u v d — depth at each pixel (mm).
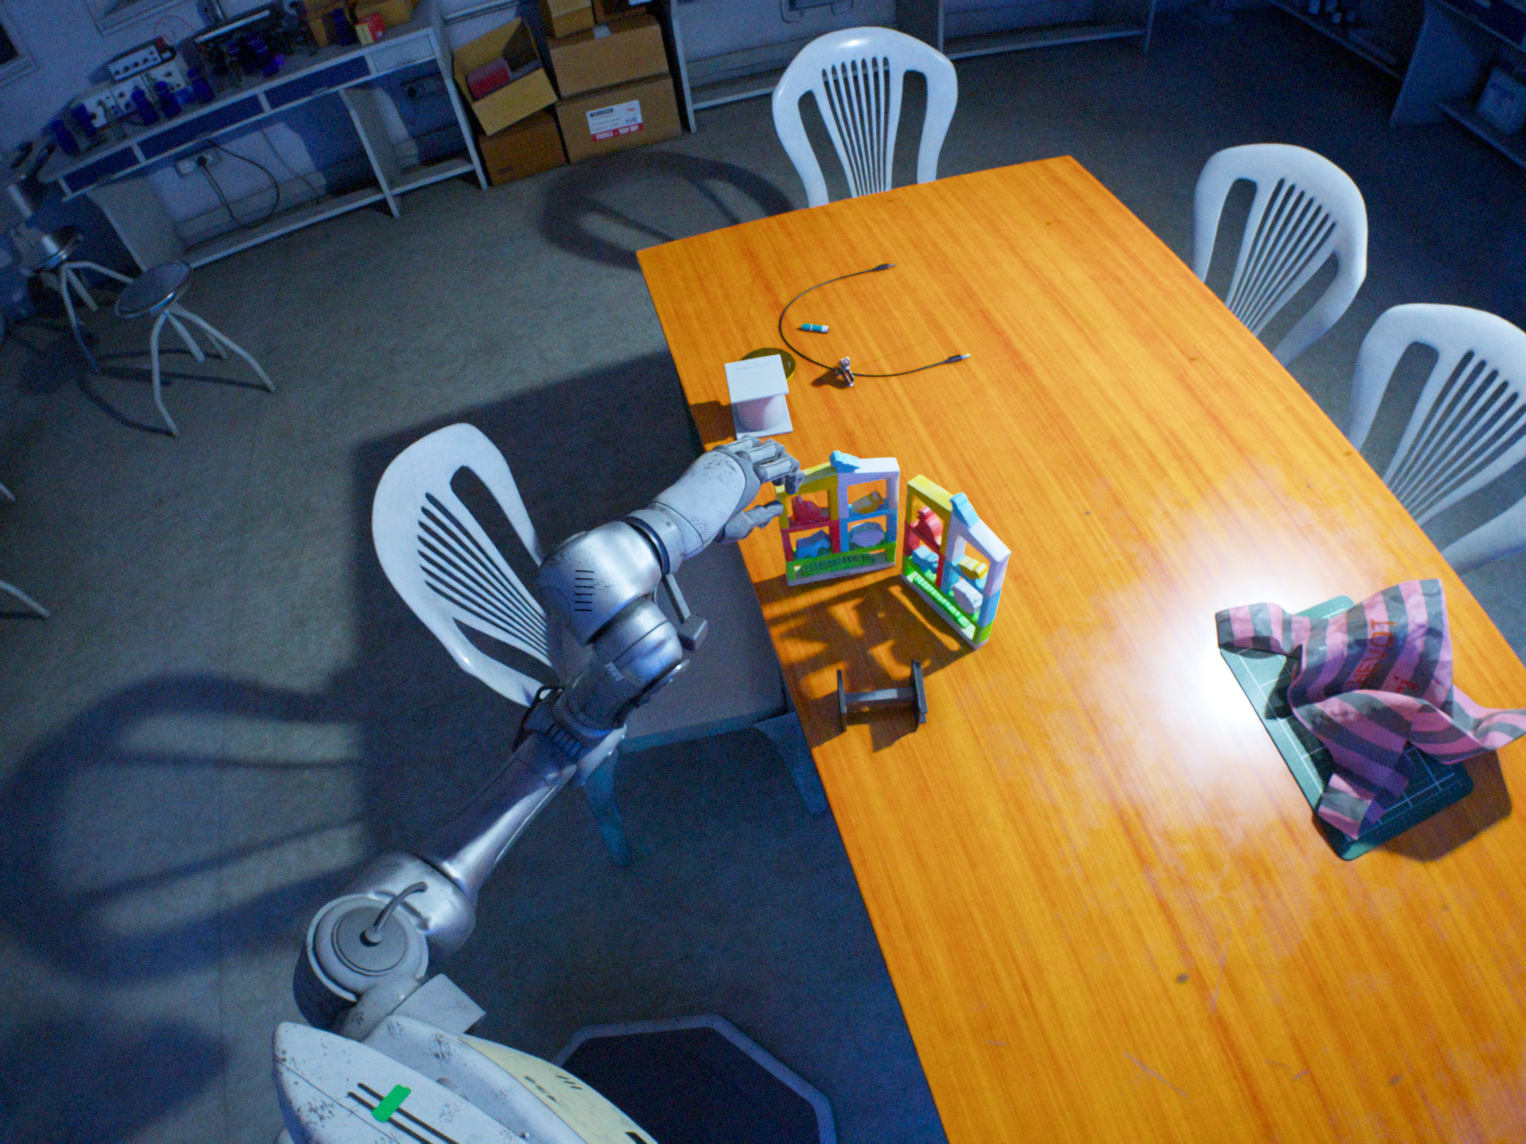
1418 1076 678
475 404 2534
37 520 2527
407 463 1208
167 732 1978
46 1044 1517
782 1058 1442
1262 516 1096
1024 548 1112
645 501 2233
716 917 1609
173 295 2323
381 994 620
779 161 3157
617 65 3052
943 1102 751
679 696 1413
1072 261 1449
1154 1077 733
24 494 2622
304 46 2811
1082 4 3684
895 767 962
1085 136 3096
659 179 3173
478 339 2718
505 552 2189
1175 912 824
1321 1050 716
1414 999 723
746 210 2974
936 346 1351
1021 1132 724
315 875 1728
